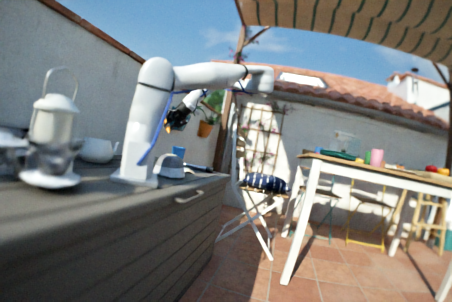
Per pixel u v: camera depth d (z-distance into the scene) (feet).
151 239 1.462
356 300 2.622
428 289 2.663
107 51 2.391
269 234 5.182
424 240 5.931
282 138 7.944
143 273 1.391
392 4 3.521
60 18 1.550
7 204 0.568
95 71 2.302
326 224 7.213
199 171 3.133
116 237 1.075
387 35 4.818
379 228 6.743
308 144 7.667
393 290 2.818
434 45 4.189
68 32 1.720
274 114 8.046
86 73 2.170
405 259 4.234
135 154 1.540
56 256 0.659
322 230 6.421
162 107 1.637
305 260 4.099
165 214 1.650
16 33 1.152
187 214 2.098
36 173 0.858
